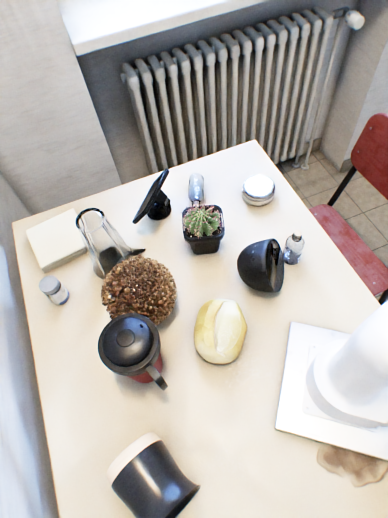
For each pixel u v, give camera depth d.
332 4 1.383
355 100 1.630
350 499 0.586
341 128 1.792
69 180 1.317
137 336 0.575
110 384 0.712
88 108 1.127
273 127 1.574
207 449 0.640
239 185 0.956
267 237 0.864
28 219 0.950
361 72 1.536
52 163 1.234
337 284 0.786
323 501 0.588
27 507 0.600
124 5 1.043
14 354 0.769
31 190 1.289
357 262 1.141
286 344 0.726
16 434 0.654
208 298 0.792
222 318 0.699
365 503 0.582
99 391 0.706
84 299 0.814
